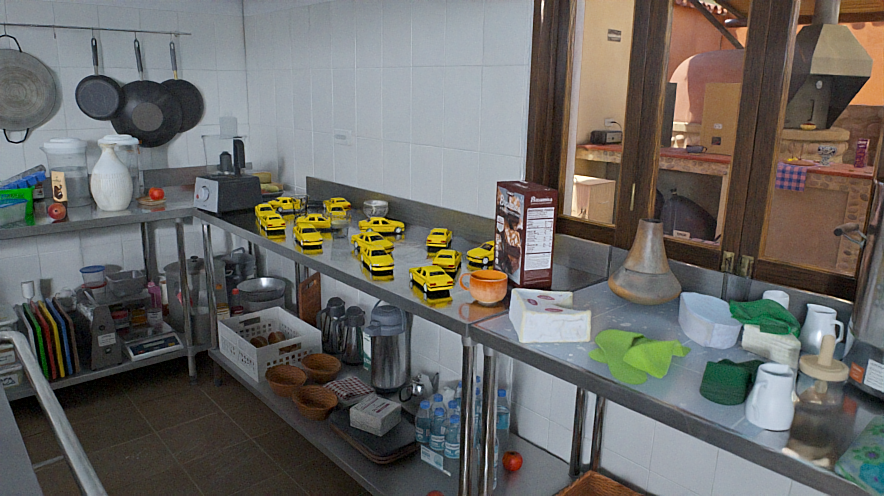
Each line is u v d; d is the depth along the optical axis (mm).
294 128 3241
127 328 2989
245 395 2928
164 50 3244
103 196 2634
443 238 2139
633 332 1389
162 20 3207
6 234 2327
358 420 2228
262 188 3166
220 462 2397
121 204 2687
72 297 3023
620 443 1965
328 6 2835
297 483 2288
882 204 1103
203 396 2908
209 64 3418
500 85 2119
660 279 1570
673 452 1823
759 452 987
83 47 2986
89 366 2738
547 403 2179
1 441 941
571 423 2109
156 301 3288
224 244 3691
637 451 1920
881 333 1105
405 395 2558
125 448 2467
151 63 3214
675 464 1823
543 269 1748
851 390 1169
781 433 1016
